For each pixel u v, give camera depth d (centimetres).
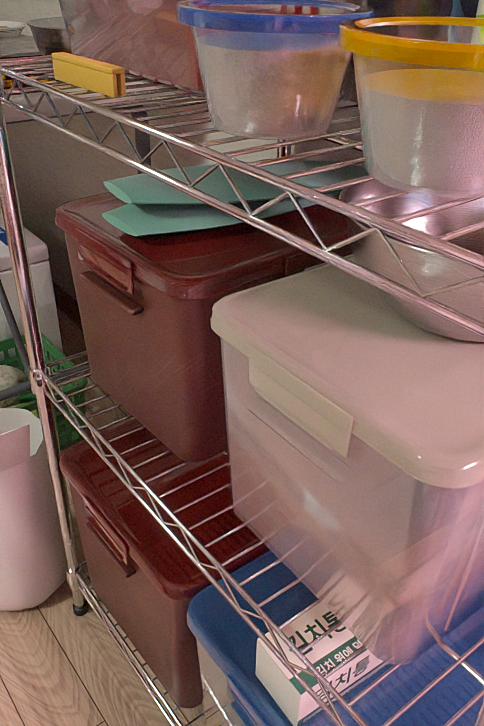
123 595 83.4
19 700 92.8
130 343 65.2
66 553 97.0
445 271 40.0
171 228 59.4
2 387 131.8
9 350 149.8
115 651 99.4
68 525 94.1
